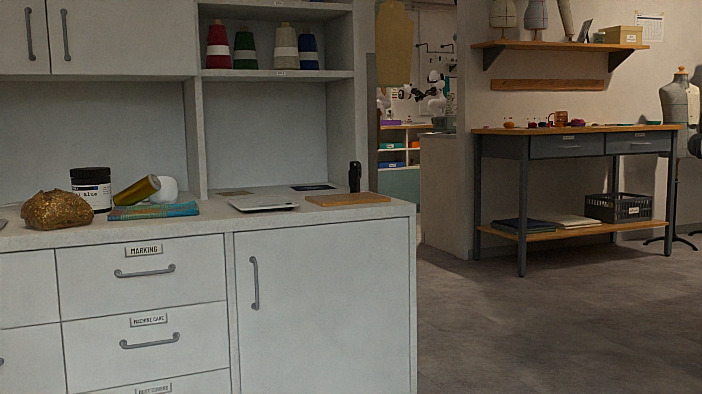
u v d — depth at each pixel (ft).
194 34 6.104
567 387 7.271
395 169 19.823
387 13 8.426
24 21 5.530
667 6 15.150
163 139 7.077
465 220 13.602
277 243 5.376
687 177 16.118
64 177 6.726
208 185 7.337
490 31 13.290
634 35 13.856
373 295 5.802
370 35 7.974
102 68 5.821
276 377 5.522
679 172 15.984
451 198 14.199
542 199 14.371
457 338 8.932
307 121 7.716
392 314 5.905
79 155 6.758
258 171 7.551
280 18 7.216
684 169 16.041
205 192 6.393
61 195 4.874
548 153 12.062
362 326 5.796
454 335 9.056
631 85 15.005
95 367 4.913
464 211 13.569
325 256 5.566
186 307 5.136
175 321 5.115
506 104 13.671
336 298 5.657
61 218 4.774
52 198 4.826
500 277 12.210
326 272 5.588
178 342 5.145
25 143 6.542
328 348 5.686
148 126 6.998
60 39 5.657
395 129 20.547
